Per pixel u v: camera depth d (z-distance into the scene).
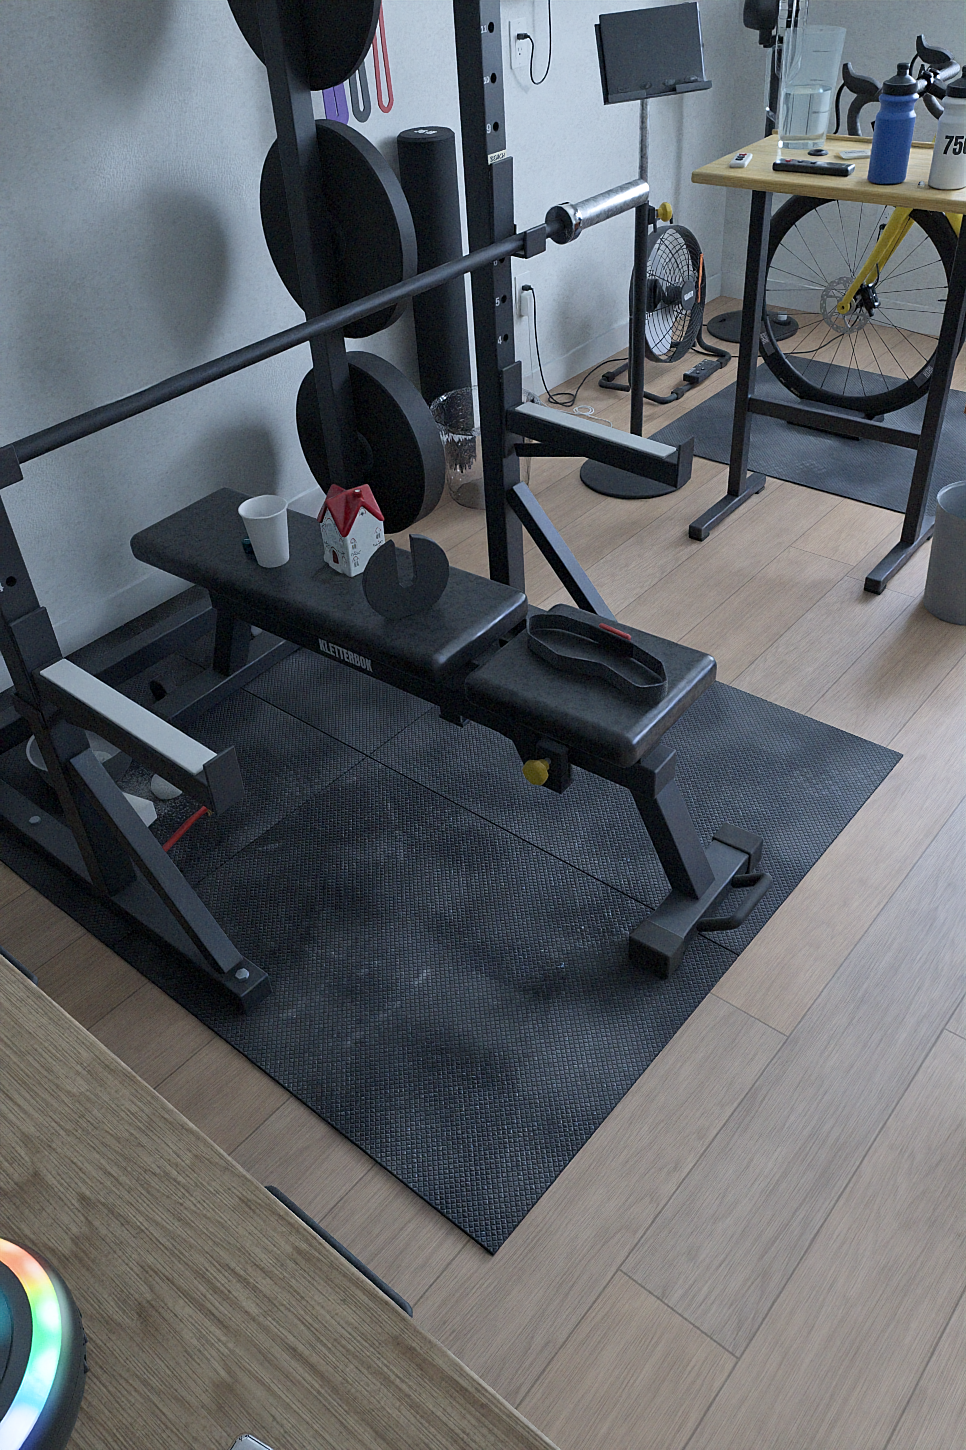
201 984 1.898
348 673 2.574
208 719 2.471
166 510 2.792
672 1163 1.605
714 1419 1.347
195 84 2.437
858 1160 1.591
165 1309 0.596
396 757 2.331
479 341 2.267
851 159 2.422
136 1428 0.552
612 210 2.226
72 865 2.069
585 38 3.321
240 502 2.320
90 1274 0.613
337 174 2.388
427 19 2.851
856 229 3.971
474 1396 0.554
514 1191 1.578
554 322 3.706
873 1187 1.559
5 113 2.162
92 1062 0.720
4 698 2.580
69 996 1.905
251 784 2.292
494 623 1.934
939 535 2.516
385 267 2.436
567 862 2.068
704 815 2.142
